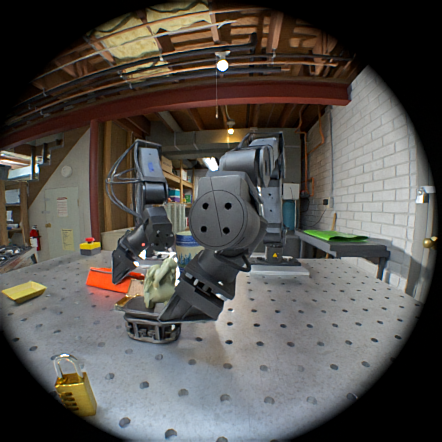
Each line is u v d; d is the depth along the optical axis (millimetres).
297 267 608
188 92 1541
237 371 218
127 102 1650
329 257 1800
